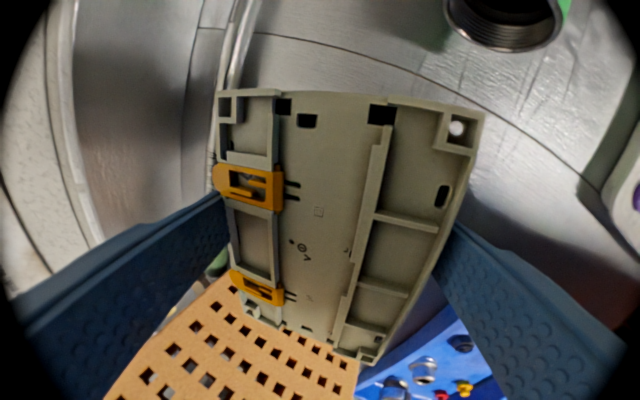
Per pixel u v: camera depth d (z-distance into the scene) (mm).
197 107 167
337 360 180
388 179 53
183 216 53
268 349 156
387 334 75
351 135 52
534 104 82
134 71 107
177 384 92
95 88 85
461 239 54
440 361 173
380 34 101
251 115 60
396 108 50
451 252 58
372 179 51
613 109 57
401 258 60
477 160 107
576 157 79
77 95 74
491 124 97
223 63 116
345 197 59
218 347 133
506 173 102
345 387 156
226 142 67
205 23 132
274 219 69
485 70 88
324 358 176
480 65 88
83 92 77
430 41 93
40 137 71
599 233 82
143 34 97
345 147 54
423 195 51
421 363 170
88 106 85
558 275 104
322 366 167
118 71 95
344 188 58
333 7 102
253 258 85
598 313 92
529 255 111
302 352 170
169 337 115
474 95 95
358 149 53
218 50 138
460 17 60
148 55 111
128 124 124
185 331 127
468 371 167
